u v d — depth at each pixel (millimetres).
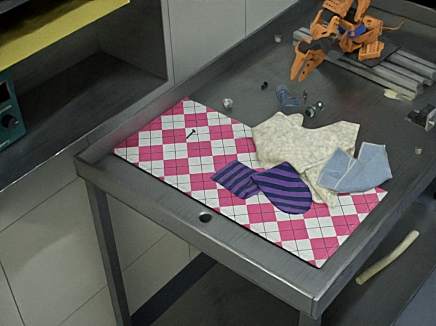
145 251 1886
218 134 1531
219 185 1401
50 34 1046
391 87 1637
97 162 1474
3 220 1395
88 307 1774
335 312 1923
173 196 1387
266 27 1802
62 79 1331
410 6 1873
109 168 1458
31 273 1535
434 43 1797
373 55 1655
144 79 1324
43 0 1136
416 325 2060
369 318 1905
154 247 1915
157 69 1321
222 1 1692
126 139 1523
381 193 1374
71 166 1497
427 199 2483
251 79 1693
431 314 2090
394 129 1528
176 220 1275
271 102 1618
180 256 2056
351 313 1919
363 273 2000
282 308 1938
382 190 1381
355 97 1623
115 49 1376
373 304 1942
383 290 1980
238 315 1922
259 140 1464
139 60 1343
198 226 1321
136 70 1349
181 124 1562
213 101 1628
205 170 1438
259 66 1736
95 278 1746
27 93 1296
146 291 1980
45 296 1610
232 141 1511
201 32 1676
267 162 1436
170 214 1280
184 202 1373
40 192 1451
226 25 1749
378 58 1662
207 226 1321
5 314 1519
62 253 1596
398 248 2070
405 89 1611
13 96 1132
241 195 1372
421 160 1446
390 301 1948
